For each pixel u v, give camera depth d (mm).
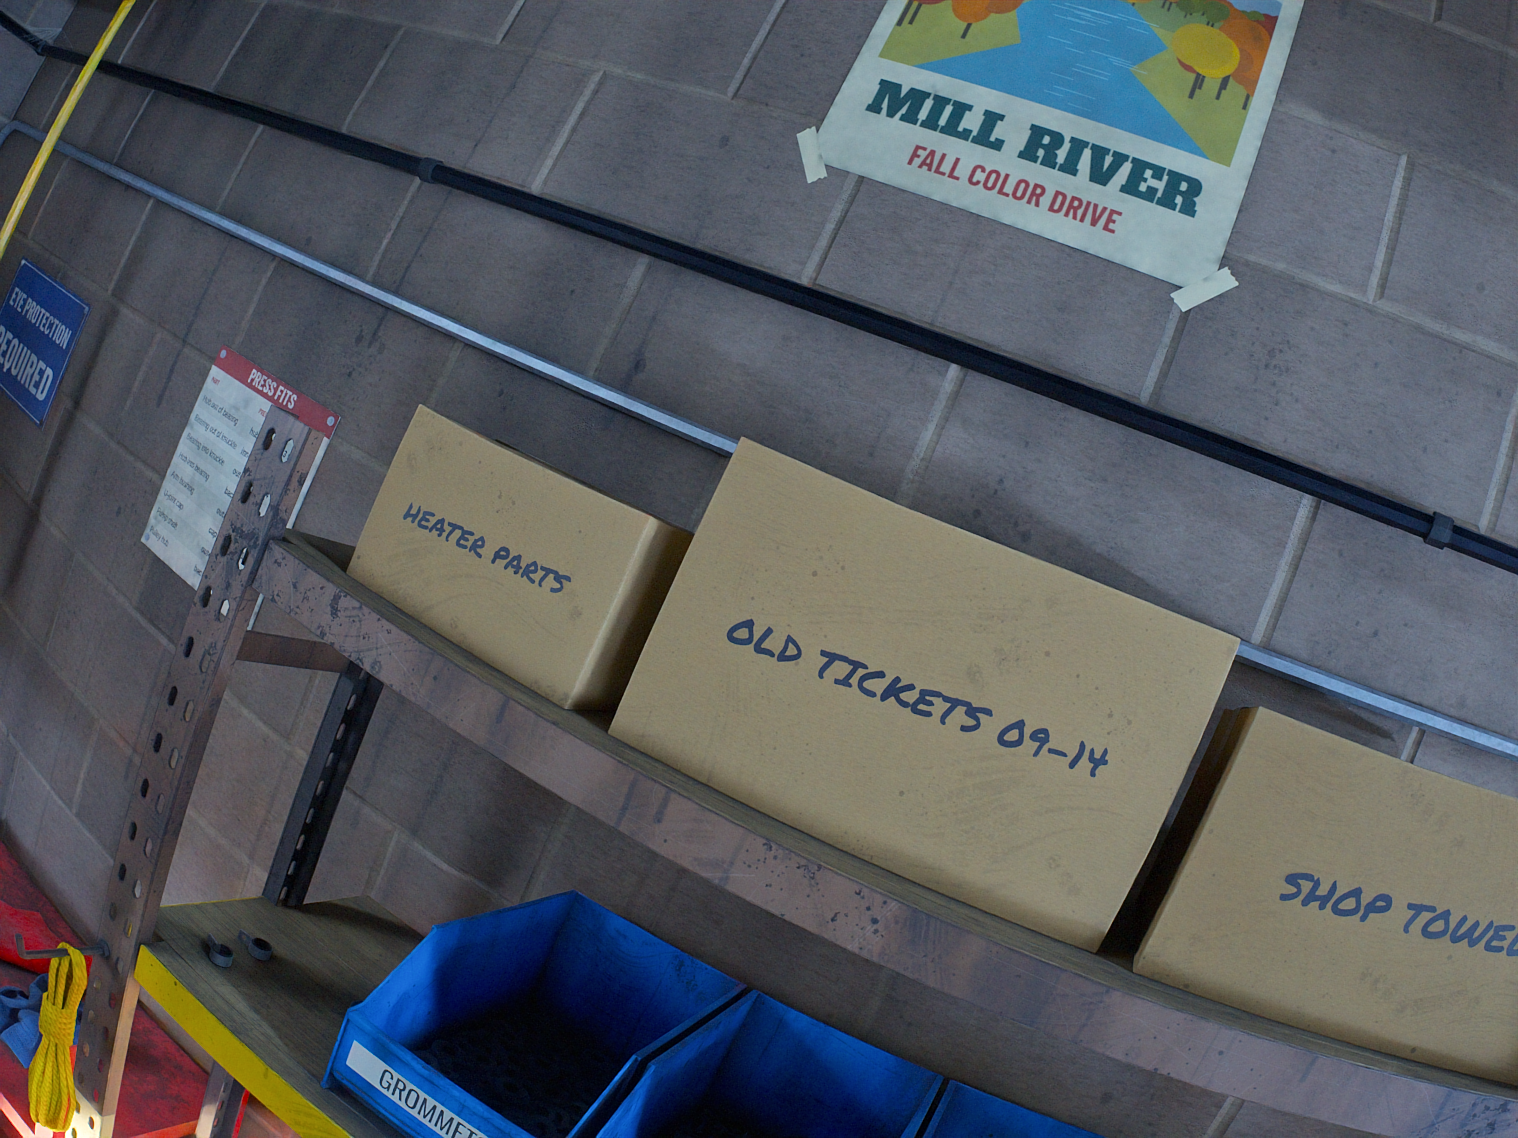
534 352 1326
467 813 1177
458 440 853
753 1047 968
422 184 1456
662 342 1285
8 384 1634
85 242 1667
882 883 651
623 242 1278
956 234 1232
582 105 1423
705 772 732
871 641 735
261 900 972
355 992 895
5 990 961
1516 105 1099
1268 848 623
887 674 726
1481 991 540
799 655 739
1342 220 1122
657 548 819
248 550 815
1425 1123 483
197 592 818
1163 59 1229
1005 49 1283
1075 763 682
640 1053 746
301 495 1360
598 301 1324
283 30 1657
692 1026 848
